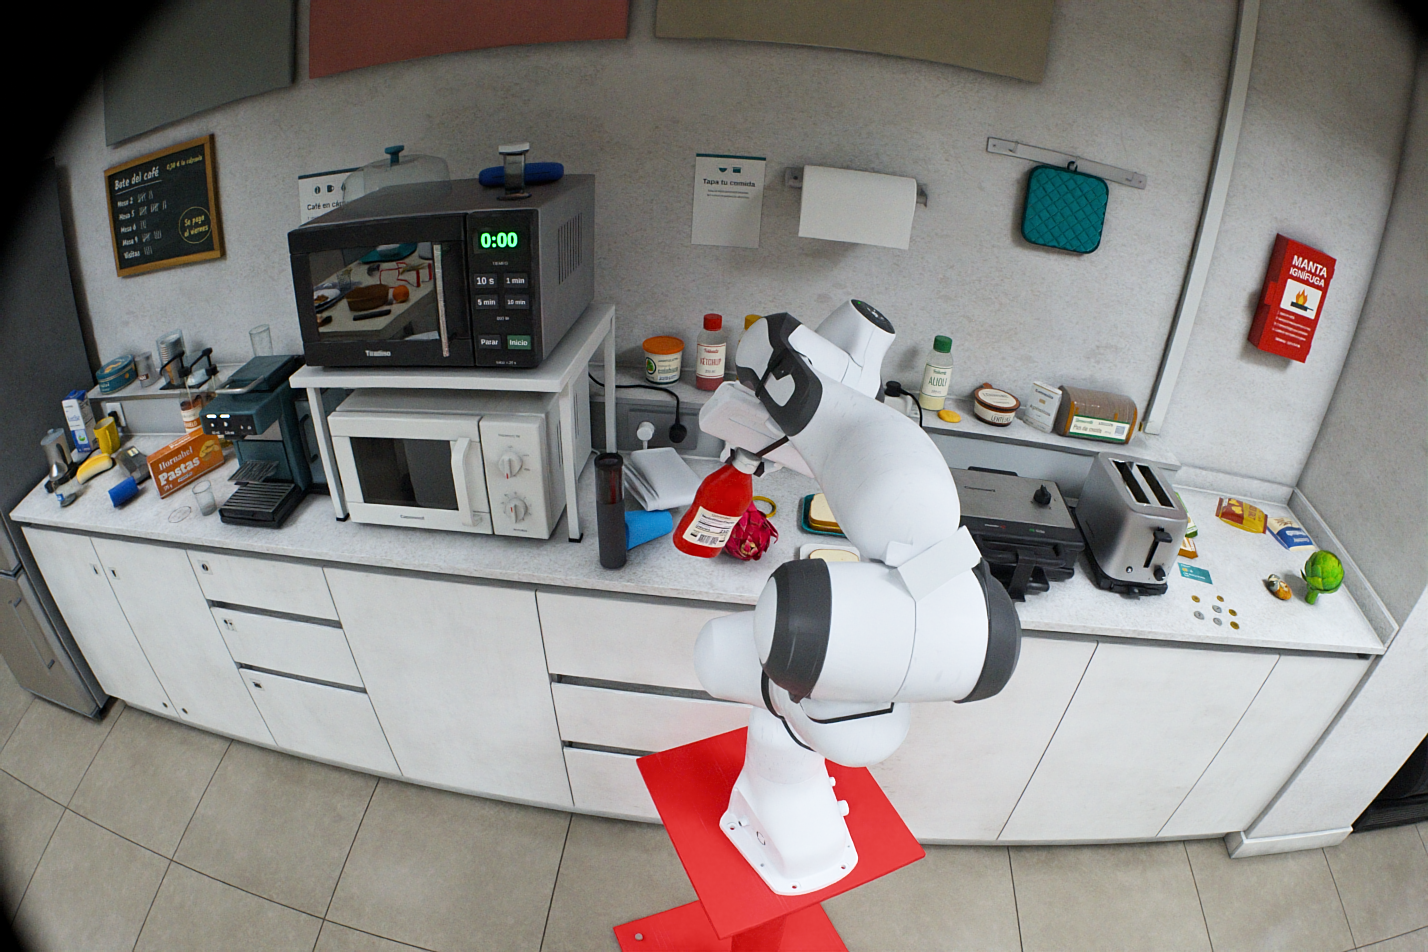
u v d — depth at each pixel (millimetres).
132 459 1474
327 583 1420
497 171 1149
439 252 1000
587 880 1785
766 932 1321
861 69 1300
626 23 1220
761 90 1340
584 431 1581
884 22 1203
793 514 1563
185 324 1635
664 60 1299
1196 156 1326
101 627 1594
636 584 1351
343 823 1784
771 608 567
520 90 1330
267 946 1436
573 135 1402
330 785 1872
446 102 1334
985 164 1411
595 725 1632
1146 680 1483
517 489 1335
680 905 1761
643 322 1682
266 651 1572
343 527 1404
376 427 1257
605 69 1309
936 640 561
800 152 1424
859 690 575
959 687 582
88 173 1272
